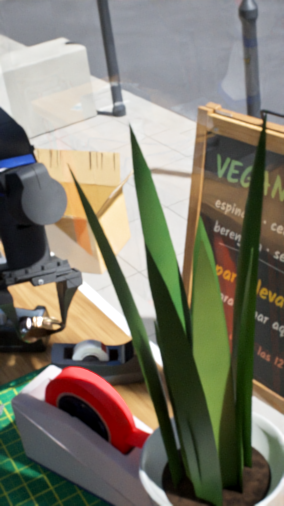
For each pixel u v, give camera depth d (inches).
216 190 86.18
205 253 23.14
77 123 187.27
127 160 164.86
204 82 213.63
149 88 215.09
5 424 40.33
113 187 131.39
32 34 281.46
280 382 84.26
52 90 180.20
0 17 310.68
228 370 26.25
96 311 48.30
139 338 26.35
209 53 235.54
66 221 123.42
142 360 26.54
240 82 209.98
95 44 259.79
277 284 81.74
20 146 36.13
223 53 233.80
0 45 258.14
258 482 29.59
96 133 180.20
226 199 85.22
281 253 80.43
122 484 33.30
